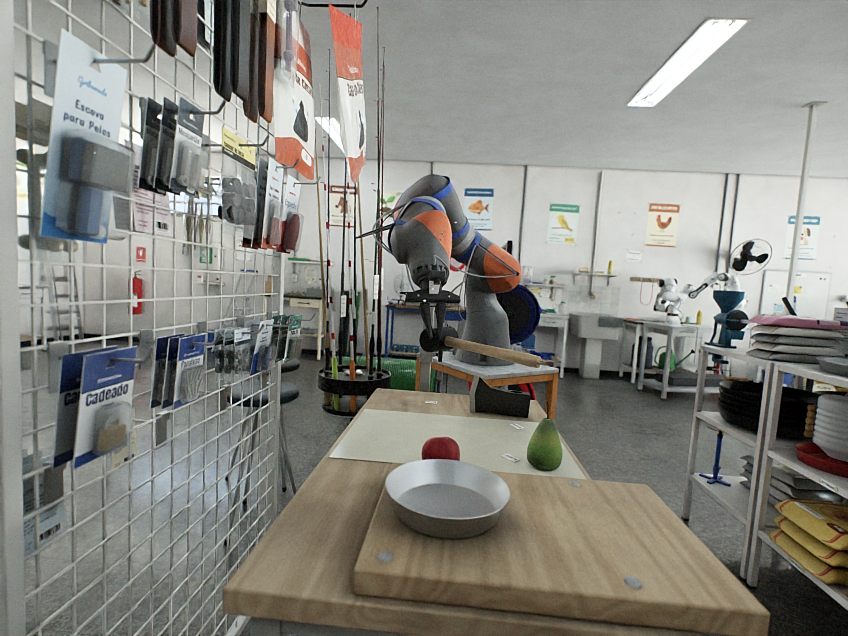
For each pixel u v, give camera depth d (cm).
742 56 309.0
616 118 431.0
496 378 148.8
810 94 358.7
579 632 43.4
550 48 313.3
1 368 45.9
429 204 123.8
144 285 668.0
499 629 44.0
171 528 78.1
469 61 338.2
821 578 144.5
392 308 587.5
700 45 313.1
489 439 95.0
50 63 49.4
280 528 57.4
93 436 51.7
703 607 43.3
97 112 51.1
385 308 643.5
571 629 43.5
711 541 211.9
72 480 56.7
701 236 603.1
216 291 657.1
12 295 46.5
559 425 380.7
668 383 511.6
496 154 570.8
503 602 44.8
